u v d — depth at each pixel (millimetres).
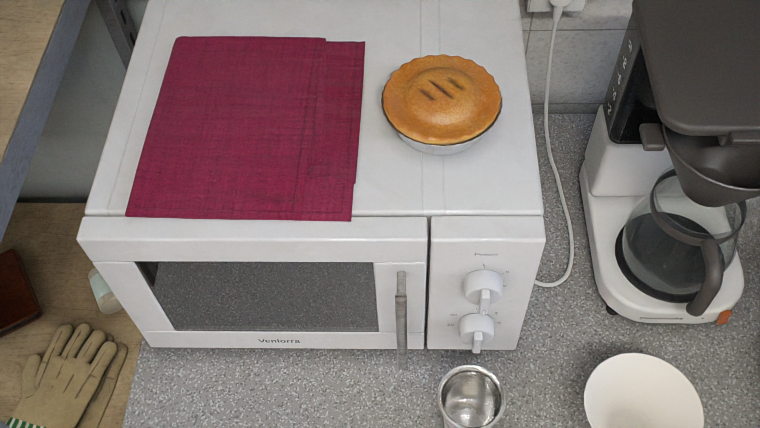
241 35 881
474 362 926
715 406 885
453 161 764
